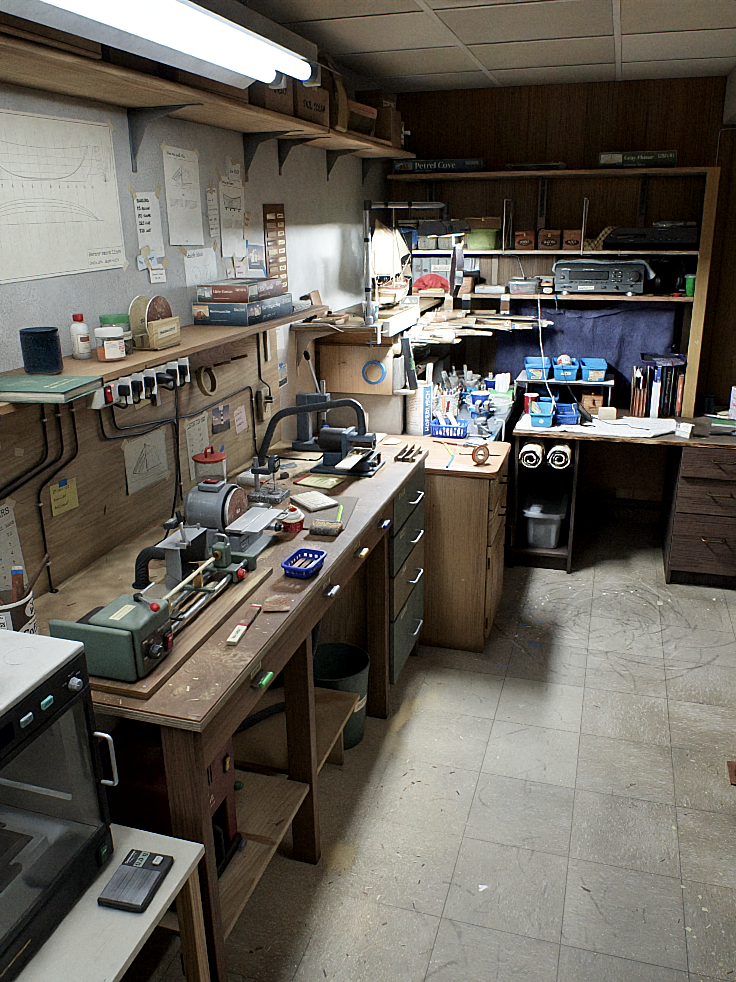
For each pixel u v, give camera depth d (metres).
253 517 2.152
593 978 1.893
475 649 3.350
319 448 2.854
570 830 2.364
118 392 1.773
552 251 4.053
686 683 3.102
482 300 4.615
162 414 2.375
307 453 3.063
